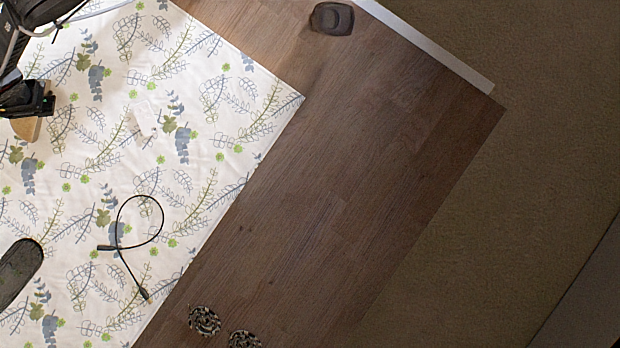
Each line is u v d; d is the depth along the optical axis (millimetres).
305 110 921
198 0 930
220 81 922
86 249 910
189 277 908
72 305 906
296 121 920
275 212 913
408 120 919
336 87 922
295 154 917
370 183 915
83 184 915
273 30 927
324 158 917
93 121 920
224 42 926
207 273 909
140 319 905
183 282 908
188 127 919
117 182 915
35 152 918
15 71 693
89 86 923
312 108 921
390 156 917
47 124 920
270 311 905
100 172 916
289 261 909
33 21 392
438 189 914
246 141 918
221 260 909
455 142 917
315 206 913
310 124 919
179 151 917
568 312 1665
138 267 909
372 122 919
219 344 903
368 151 917
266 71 923
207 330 904
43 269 909
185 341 903
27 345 903
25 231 912
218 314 905
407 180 915
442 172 915
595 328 1509
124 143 918
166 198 914
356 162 916
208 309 894
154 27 927
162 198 914
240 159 916
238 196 914
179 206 913
